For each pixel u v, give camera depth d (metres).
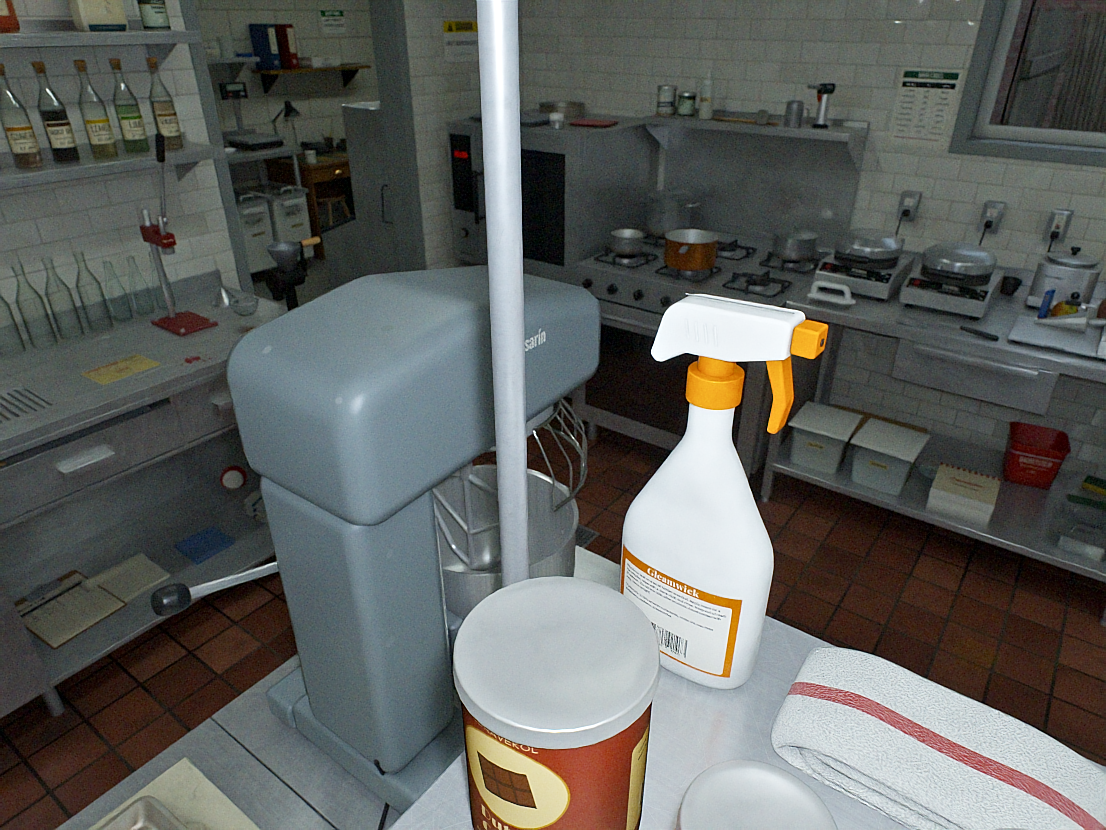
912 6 2.726
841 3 2.857
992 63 2.735
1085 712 2.185
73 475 1.938
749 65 3.147
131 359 2.197
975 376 2.402
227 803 0.933
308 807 0.961
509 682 0.352
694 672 0.506
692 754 0.465
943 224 2.945
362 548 0.745
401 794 0.905
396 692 0.859
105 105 2.330
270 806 0.962
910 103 2.848
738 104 3.238
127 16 2.309
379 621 0.798
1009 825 0.401
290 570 0.844
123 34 2.111
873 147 2.987
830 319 2.608
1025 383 2.322
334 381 0.670
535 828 0.366
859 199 3.095
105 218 2.424
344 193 6.588
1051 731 2.127
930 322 2.497
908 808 0.423
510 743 0.341
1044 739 0.451
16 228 2.232
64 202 2.315
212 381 2.221
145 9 2.209
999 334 2.405
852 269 2.696
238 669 2.313
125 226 2.481
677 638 0.501
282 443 0.732
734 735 0.478
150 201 2.522
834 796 0.441
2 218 2.197
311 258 6.085
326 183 6.612
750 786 0.354
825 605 2.577
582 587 0.409
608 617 0.391
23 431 1.820
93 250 2.422
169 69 2.451
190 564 2.540
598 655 0.367
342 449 0.676
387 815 0.952
